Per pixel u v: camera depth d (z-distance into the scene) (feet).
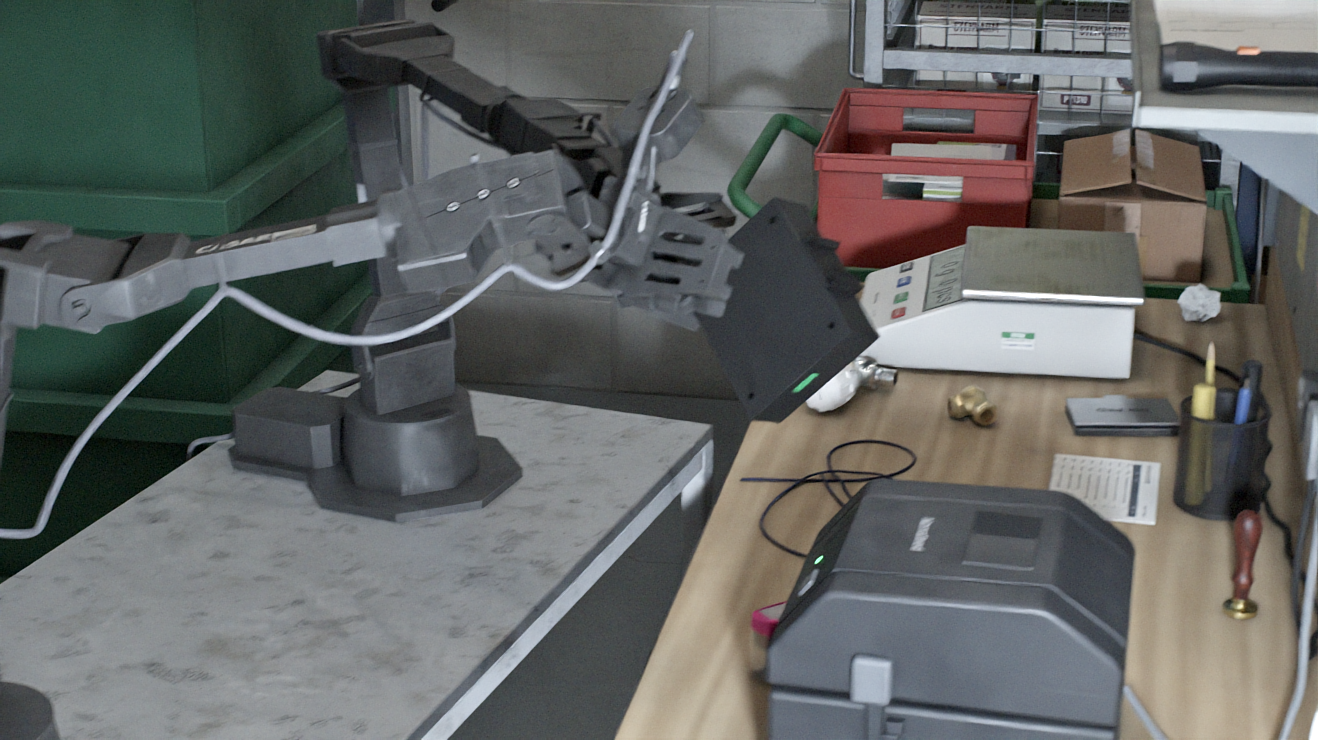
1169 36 5.832
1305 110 5.264
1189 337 8.124
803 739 5.016
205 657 5.716
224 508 6.632
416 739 5.371
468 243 4.390
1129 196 9.545
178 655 5.728
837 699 4.965
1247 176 11.309
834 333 4.950
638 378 15.630
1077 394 7.570
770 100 14.686
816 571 5.117
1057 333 7.637
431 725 5.444
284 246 4.441
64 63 10.799
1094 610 4.885
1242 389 6.407
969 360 7.730
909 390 7.620
